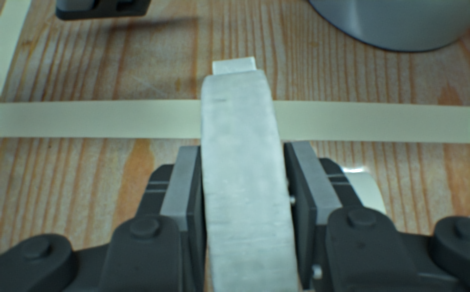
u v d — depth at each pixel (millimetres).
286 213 84
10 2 388
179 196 76
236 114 97
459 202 288
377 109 320
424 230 283
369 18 297
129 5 219
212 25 357
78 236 295
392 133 312
